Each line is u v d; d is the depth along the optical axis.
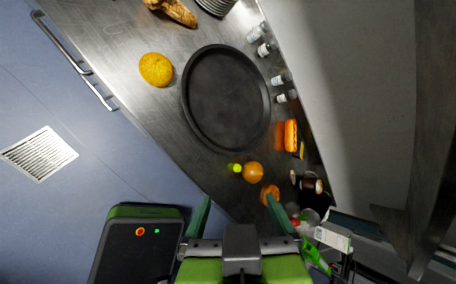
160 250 0.779
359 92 0.442
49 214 0.642
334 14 0.354
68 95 0.728
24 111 0.604
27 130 0.610
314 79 0.514
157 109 0.281
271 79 0.553
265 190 0.491
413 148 0.426
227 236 0.109
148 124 0.268
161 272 0.767
